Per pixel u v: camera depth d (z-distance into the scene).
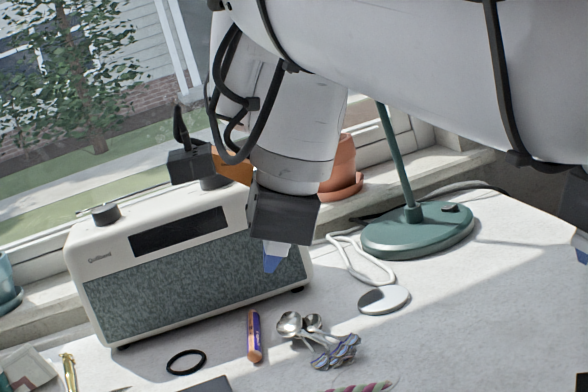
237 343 0.699
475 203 0.885
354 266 0.806
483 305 0.626
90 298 0.718
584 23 0.157
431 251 0.769
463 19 0.185
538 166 0.198
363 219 0.942
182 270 0.732
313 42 0.266
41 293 0.897
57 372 0.731
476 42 0.184
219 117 0.581
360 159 1.034
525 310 0.591
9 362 0.676
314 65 0.283
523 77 0.175
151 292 0.731
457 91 0.200
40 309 0.851
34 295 0.897
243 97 0.570
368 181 0.973
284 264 0.754
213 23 0.525
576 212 0.481
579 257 0.513
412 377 0.548
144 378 0.675
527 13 0.167
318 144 0.583
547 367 0.497
